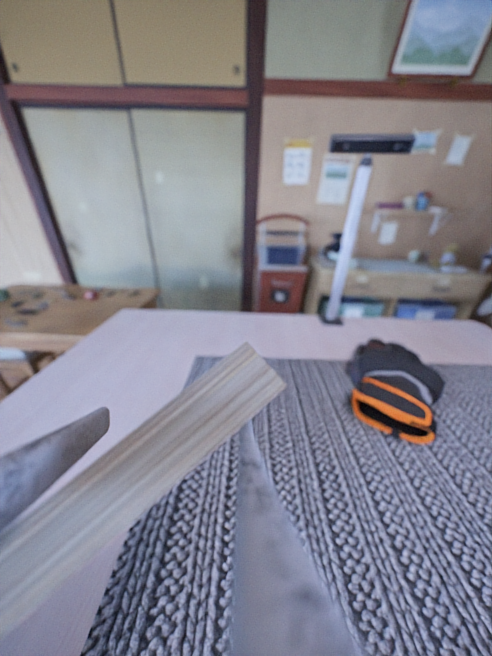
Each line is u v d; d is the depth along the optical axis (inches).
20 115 64.52
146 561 8.10
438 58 54.04
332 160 65.38
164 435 2.95
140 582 7.64
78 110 63.65
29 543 2.59
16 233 78.39
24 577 2.54
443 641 6.77
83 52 58.22
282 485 10.50
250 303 86.82
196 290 86.08
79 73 60.09
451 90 57.15
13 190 72.20
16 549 2.57
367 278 60.99
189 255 80.03
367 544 8.72
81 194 73.47
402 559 8.37
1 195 73.00
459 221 71.58
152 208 73.42
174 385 16.28
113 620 6.92
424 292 62.27
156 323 24.98
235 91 58.98
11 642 6.54
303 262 79.31
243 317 27.14
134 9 53.59
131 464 2.84
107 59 58.66
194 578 7.76
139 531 8.84
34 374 46.94
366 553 8.48
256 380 3.18
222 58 56.87
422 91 57.43
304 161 65.76
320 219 72.75
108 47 57.64
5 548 2.56
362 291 62.78
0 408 13.96
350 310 65.93
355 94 58.14
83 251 82.07
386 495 10.27
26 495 2.42
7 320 36.07
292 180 68.03
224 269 81.91
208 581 7.71
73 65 59.42
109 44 57.38
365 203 70.20
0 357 44.69
